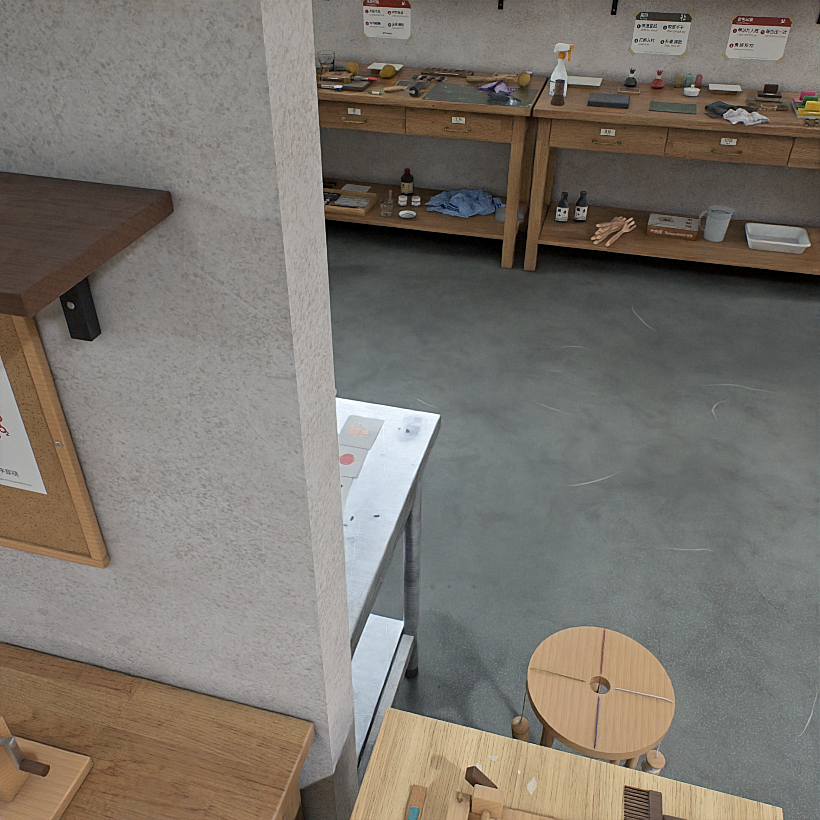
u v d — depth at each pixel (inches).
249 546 36.67
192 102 24.85
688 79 147.74
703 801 42.56
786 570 92.72
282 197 26.17
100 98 25.63
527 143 161.55
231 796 40.24
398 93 145.41
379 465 59.01
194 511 36.29
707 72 148.46
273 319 28.82
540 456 109.58
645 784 43.28
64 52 25.06
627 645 56.39
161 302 29.78
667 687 53.63
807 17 139.59
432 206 165.98
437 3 154.14
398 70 156.40
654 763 56.23
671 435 113.60
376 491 56.66
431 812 41.97
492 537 96.79
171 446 34.20
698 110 136.70
